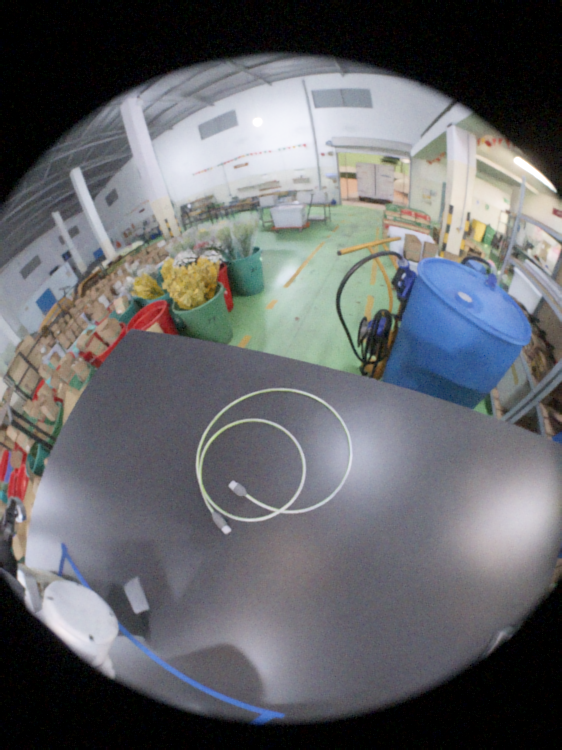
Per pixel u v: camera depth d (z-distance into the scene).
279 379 0.338
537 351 0.508
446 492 0.195
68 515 0.219
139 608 0.132
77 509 0.230
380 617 0.119
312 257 2.623
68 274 7.678
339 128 3.074
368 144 3.237
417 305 0.560
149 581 0.167
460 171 0.919
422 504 0.197
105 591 0.136
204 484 0.257
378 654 0.076
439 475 0.211
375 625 0.112
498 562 0.098
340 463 0.251
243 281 1.983
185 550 0.202
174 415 0.328
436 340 0.516
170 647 0.091
